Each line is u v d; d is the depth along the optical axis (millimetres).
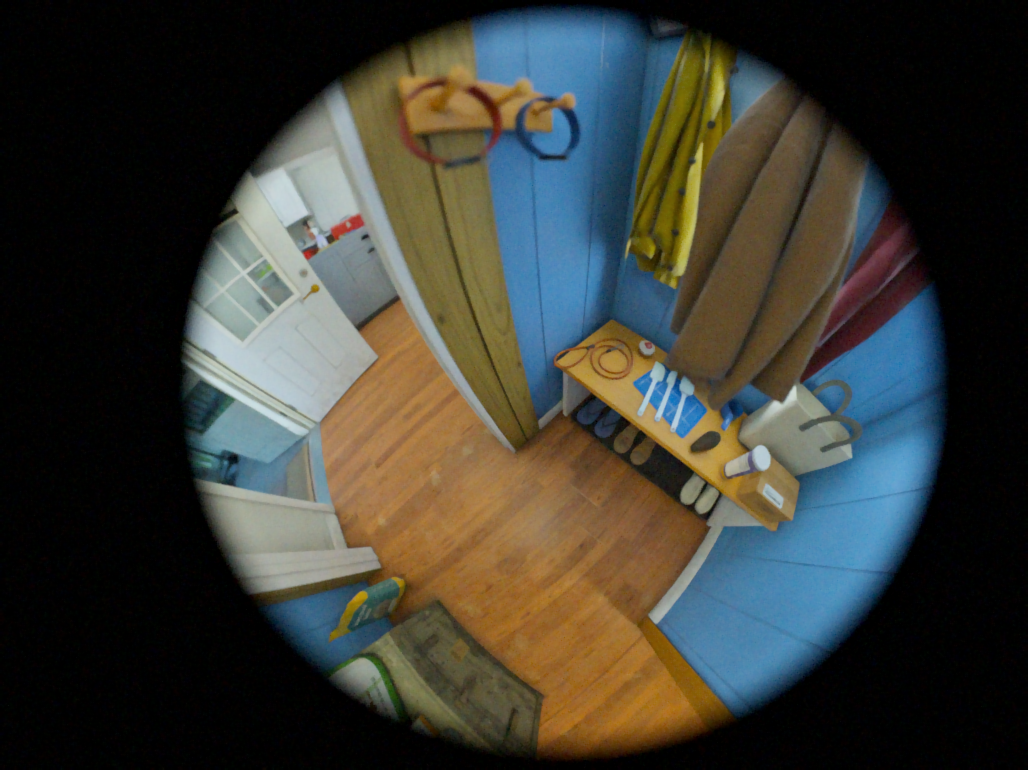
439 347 368
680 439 601
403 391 1221
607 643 439
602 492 918
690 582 538
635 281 713
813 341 180
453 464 972
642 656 373
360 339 1167
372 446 968
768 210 142
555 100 113
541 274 473
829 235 91
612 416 1129
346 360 1110
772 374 256
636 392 702
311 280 605
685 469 958
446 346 383
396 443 1003
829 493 257
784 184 106
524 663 366
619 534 792
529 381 752
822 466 302
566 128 202
